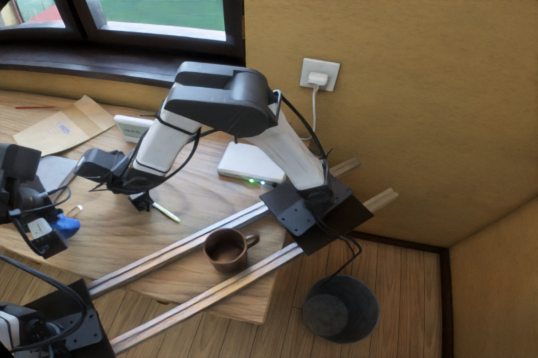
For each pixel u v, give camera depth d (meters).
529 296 0.788
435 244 1.356
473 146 0.761
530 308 0.765
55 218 0.462
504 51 0.517
